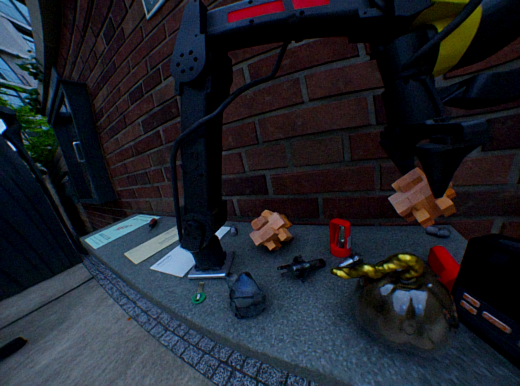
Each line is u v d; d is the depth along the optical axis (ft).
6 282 4.554
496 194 0.799
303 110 1.175
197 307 0.763
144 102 1.851
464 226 0.929
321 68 1.035
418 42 0.426
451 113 0.787
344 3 0.445
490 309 0.370
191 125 0.729
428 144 0.469
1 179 4.535
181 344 2.689
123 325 3.112
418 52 0.416
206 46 0.563
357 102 1.011
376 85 0.926
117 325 3.108
